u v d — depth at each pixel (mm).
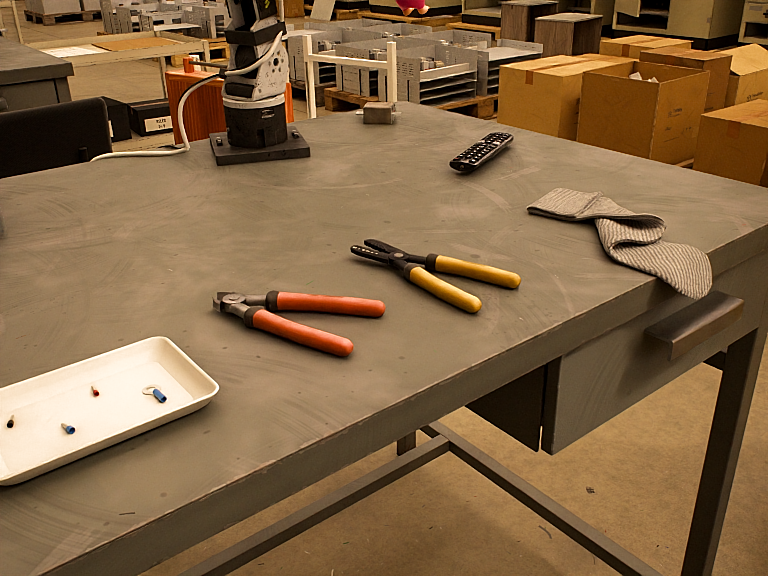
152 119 2818
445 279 735
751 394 1040
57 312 689
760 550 1517
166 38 2983
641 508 1633
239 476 478
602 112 3384
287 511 1648
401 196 962
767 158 2866
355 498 1489
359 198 959
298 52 5413
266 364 599
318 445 511
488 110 4846
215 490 467
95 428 520
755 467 1746
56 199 981
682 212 888
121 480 476
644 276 732
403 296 704
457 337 632
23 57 2109
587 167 1058
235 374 587
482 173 1043
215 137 1194
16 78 1939
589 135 3476
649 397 2010
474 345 619
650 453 1800
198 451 501
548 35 6512
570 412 736
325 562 1513
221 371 591
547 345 648
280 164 1104
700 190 958
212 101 2081
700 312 804
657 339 801
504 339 627
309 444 506
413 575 1478
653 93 3161
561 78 3520
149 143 2709
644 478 1720
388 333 640
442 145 1179
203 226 880
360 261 779
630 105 3263
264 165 1101
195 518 464
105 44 2819
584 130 3489
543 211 887
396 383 570
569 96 3587
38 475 479
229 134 1142
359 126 1302
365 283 731
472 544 1549
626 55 4124
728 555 1507
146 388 563
